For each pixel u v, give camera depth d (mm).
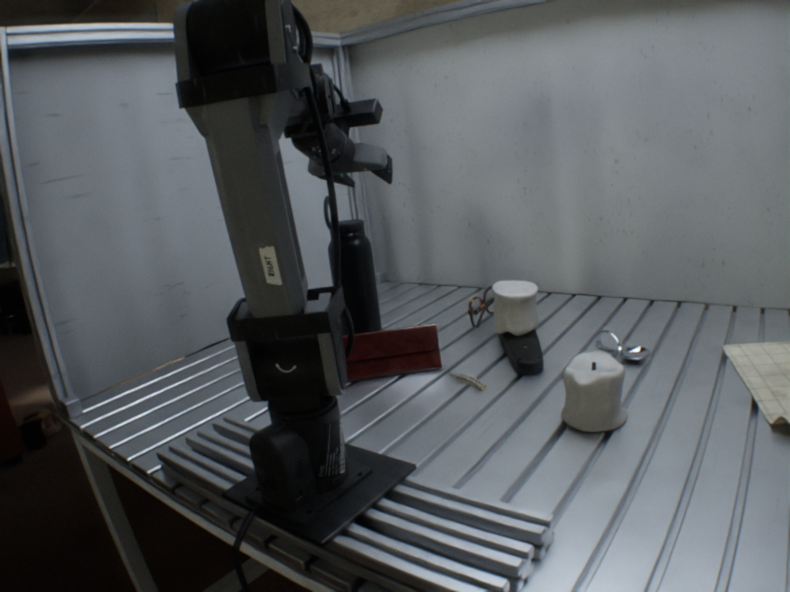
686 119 893
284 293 433
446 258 1296
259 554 525
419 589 395
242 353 457
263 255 417
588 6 936
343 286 944
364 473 519
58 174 812
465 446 620
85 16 3291
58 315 827
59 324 829
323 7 2049
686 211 940
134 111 913
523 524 430
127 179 918
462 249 1262
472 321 990
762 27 758
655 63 897
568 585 387
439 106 1196
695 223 935
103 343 899
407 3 1823
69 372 845
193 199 1031
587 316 983
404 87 1237
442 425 675
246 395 828
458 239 1262
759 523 395
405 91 1238
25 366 3321
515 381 783
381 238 1398
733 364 697
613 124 979
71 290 845
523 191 1137
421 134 1242
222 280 1096
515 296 850
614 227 1033
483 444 619
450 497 487
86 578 1356
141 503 1752
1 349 3778
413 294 1271
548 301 1098
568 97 1020
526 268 1180
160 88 950
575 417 612
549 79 1029
